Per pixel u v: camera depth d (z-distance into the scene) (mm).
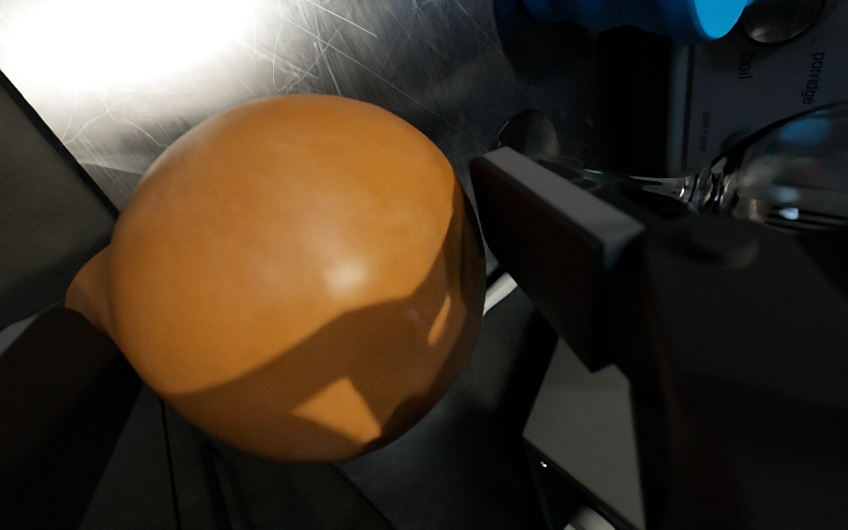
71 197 725
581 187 56
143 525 436
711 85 229
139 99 113
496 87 206
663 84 259
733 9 158
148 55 112
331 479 423
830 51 182
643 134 288
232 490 444
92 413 58
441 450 272
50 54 99
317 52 143
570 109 255
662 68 253
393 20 158
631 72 269
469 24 183
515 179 55
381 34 157
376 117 55
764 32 181
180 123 122
